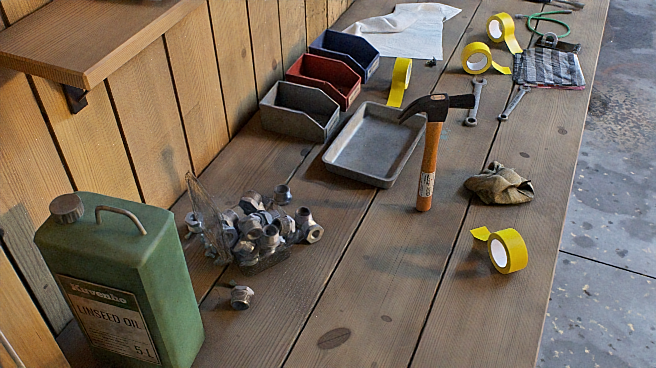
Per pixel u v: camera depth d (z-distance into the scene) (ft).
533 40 5.563
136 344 2.873
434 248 3.699
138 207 2.653
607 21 11.623
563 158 4.312
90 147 3.151
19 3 2.514
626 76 10.183
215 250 3.671
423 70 5.208
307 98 4.670
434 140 3.520
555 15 5.918
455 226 3.834
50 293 3.168
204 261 3.649
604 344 6.369
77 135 3.038
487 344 3.195
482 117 4.691
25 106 2.688
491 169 4.149
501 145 4.432
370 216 3.911
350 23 5.858
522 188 4.060
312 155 4.378
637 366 6.173
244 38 4.345
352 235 3.800
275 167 4.286
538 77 5.020
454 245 3.726
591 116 9.360
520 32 5.677
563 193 4.044
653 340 6.396
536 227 3.817
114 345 2.955
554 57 5.234
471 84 5.036
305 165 4.297
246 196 3.569
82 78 2.209
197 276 3.564
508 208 3.946
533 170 4.221
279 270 3.589
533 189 4.034
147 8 2.579
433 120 3.409
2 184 2.685
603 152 8.710
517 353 3.152
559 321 6.589
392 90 4.887
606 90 9.882
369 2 6.187
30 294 3.059
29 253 2.951
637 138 8.938
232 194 4.084
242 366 3.120
